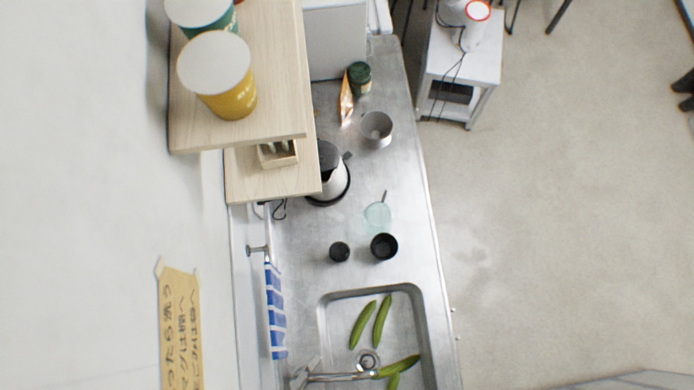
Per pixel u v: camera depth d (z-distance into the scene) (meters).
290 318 1.337
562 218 2.282
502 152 2.387
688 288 2.169
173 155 0.647
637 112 2.453
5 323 0.275
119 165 0.475
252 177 0.924
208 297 0.727
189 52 0.544
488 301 2.170
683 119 2.441
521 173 2.353
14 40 0.313
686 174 2.346
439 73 1.934
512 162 2.371
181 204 0.657
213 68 0.537
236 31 0.627
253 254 1.111
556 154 2.382
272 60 0.659
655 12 2.657
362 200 1.438
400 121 1.514
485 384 2.061
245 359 0.890
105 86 0.459
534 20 2.629
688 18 2.588
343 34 1.313
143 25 0.578
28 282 0.305
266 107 0.637
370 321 1.499
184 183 0.682
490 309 2.159
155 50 0.615
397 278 1.368
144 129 0.552
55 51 0.369
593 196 2.314
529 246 2.243
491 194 2.322
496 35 1.990
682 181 2.334
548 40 2.588
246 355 0.903
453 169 2.362
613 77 2.518
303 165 0.930
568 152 2.385
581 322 2.134
